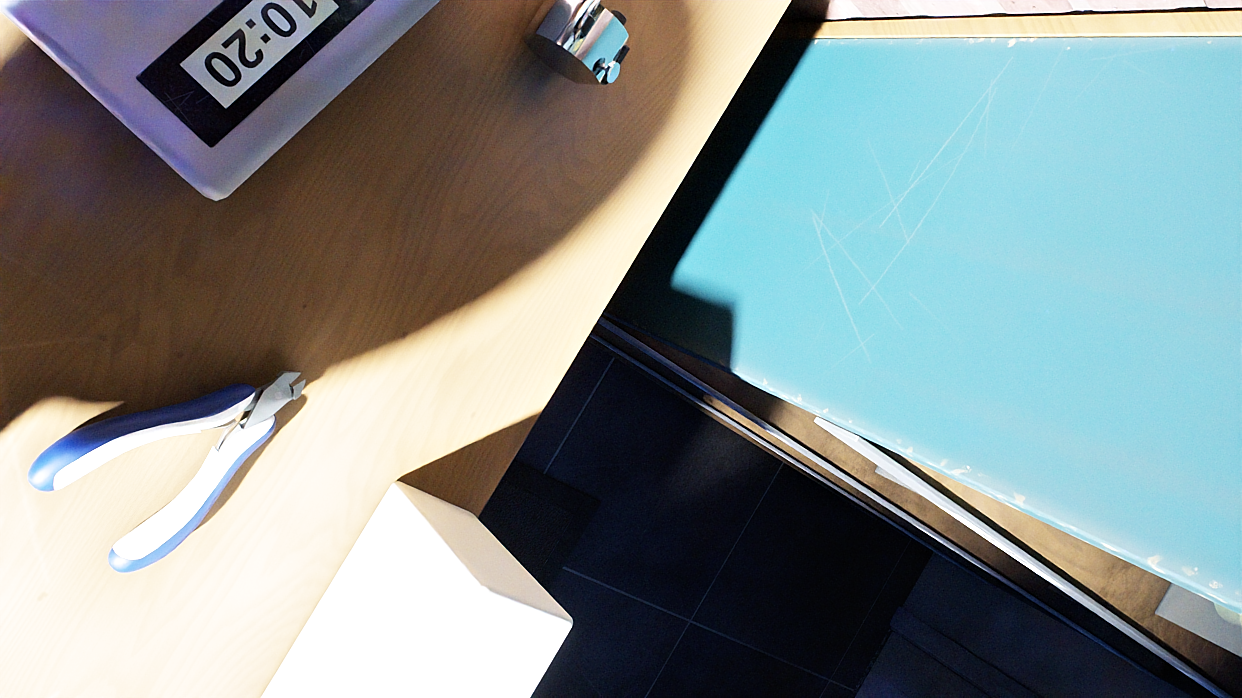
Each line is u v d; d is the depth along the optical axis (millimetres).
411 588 461
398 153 482
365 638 470
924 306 527
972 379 484
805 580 2150
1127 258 455
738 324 629
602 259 559
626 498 1826
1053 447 437
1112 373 434
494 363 540
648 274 729
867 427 516
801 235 626
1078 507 416
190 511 459
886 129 616
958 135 569
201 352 458
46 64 397
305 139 457
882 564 2276
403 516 498
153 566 472
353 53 389
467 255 515
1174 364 416
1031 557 668
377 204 483
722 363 623
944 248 536
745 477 1972
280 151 453
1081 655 2017
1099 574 729
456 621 423
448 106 489
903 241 561
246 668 511
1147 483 401
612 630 1893
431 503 517
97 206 420
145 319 441
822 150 651
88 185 416
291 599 514
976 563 1196
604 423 1754
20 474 431
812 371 564
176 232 439
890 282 553
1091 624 1381
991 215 524
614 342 1215
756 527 2026
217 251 450
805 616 2181
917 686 2240
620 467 1799
